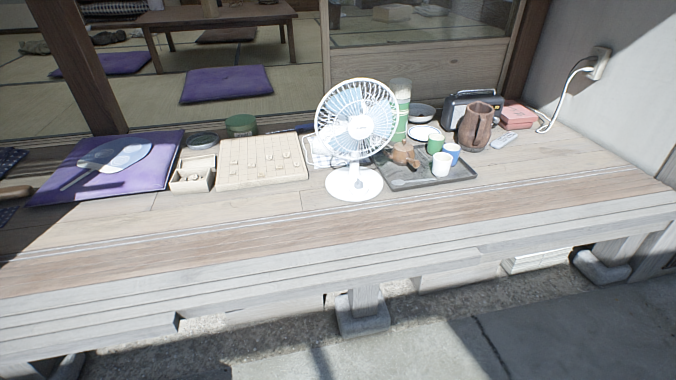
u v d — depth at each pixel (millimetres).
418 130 1536
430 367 1124
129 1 3829
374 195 1146
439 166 1193
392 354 1161
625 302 1314
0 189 1154
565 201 1124
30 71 2408
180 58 2633
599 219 1049
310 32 3350
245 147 1394
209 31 3160
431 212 1088
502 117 1546
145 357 1165
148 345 1200
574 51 1480
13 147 1436
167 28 2173
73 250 972
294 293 863
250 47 2887
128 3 3695
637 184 1191
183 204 1137
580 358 1141
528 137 1489
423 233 1011
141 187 1165
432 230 1021
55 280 886
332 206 1116
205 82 2014
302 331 1235
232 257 939
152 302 822
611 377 1090
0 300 839
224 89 1910
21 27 3488
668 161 1170
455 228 1027
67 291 858
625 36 1260
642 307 1295
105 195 1145
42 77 2291
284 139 1447
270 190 1195
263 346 1191
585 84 1449
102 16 3931
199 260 935
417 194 1163
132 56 2510
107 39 2998
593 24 1377
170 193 1189
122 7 3673
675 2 1093
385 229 1026
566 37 1510
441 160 1245
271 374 1113
